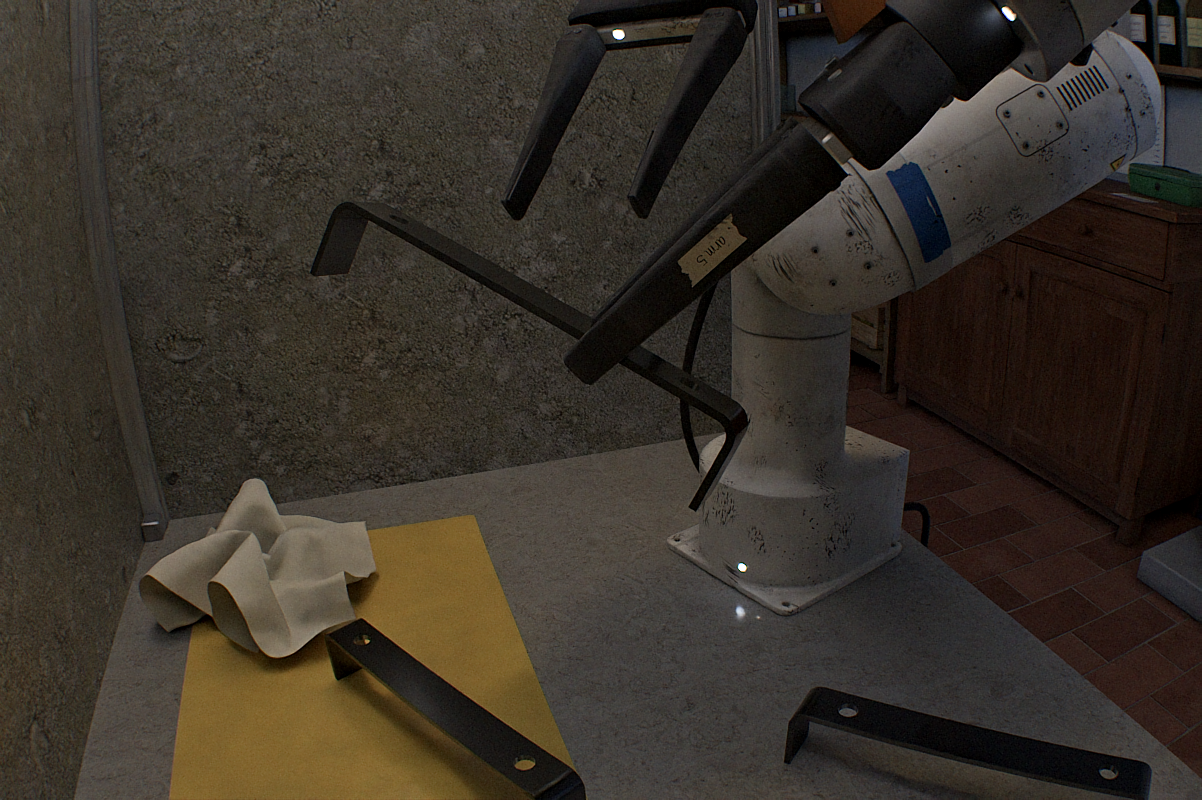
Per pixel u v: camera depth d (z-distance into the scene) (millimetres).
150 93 572
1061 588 1838
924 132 395
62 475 480
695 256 291
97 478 555
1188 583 1649
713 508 582
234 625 522
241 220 634
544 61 665
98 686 466
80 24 517
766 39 698
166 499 688
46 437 459
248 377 679
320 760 426
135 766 406
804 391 539
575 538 658
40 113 463
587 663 513
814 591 564
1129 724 404
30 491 419
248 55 589
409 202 673
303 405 703
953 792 384
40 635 392
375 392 719
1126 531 1970
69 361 521
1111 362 1939
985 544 2064
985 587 1882
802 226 416
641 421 806
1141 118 377
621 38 418
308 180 641
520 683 494
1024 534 2090
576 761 431
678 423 819
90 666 461
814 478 559
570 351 318
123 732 432
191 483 692
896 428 2795
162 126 585
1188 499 2084
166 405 662
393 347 711
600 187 718
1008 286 2295
